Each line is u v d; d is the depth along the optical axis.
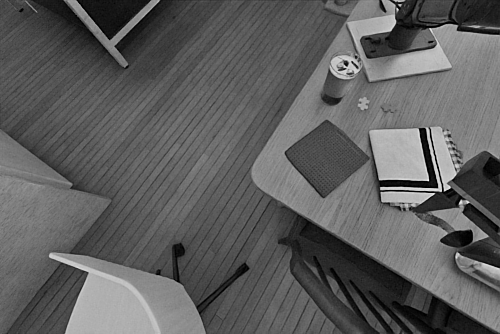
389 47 0.591
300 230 0.750
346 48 0.624
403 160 0.487
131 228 1.232
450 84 0.564
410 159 0.487
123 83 1.583
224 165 1.324
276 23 1.686
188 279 1.127
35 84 1.629
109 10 1.507
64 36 1.781
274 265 1.124
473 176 0.194
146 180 1.322
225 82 1.528
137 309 0.678
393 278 0.671
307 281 0.320
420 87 0.566
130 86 1.570
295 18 1.692
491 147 0.503
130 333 0.661
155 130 1.435
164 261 1.163
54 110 1.540
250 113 1.433
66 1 1.161
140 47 1.691
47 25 1.836
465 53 0.592
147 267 1.158
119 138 1.432
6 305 1.014
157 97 1.522
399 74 0.572
